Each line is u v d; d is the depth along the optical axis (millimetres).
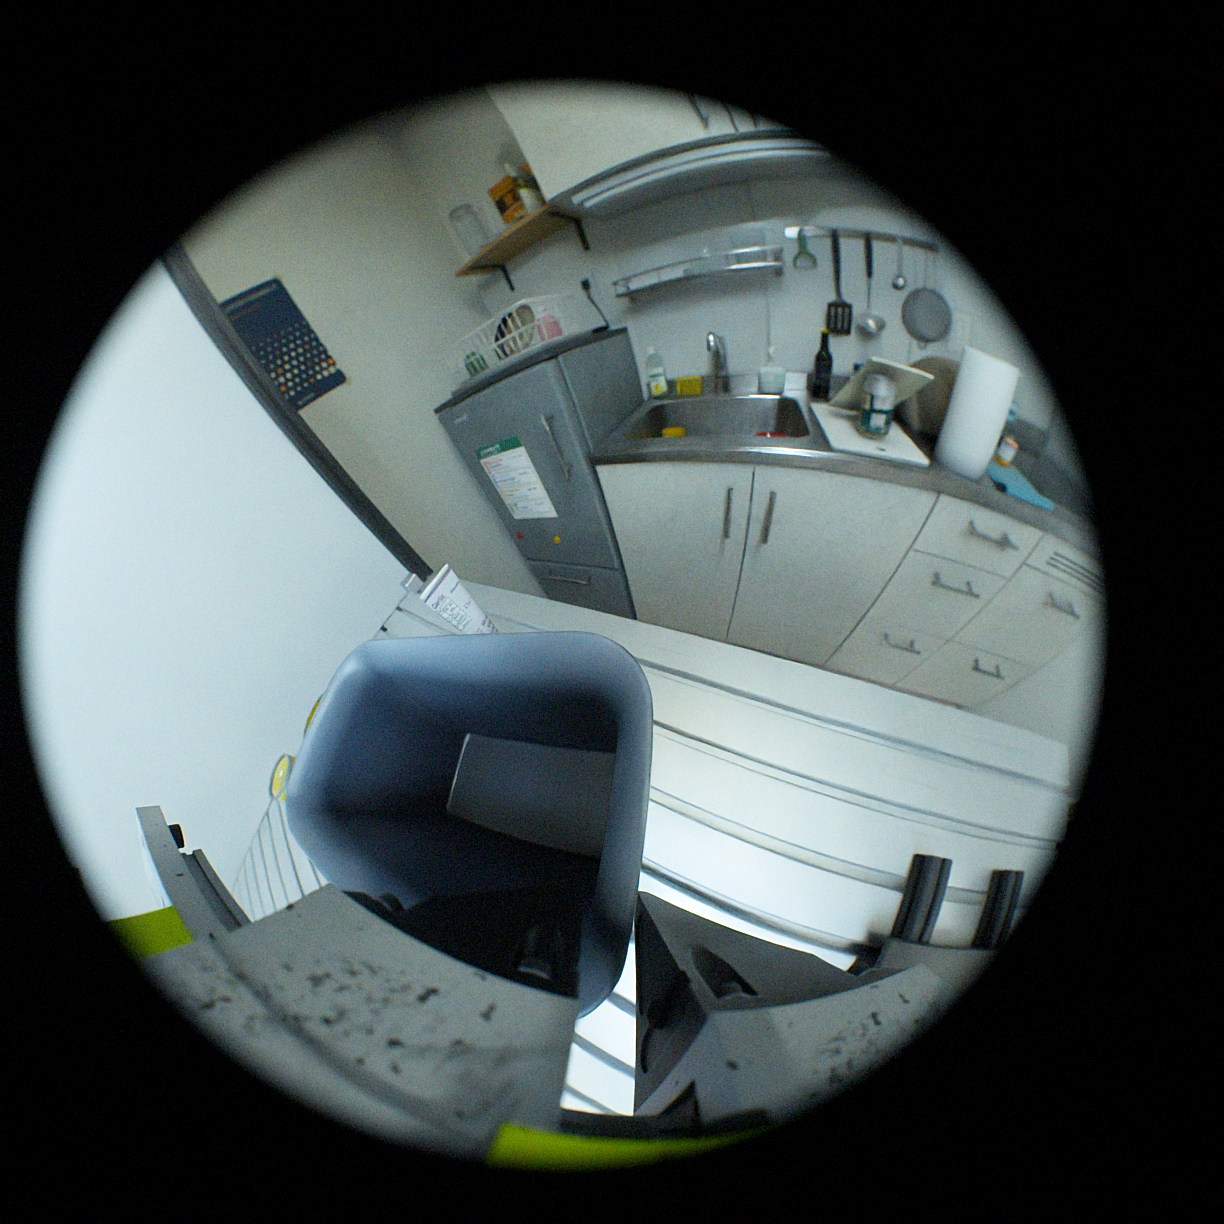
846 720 142
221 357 128
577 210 303
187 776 189
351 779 148
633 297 571
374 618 441
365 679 170
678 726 195
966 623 321
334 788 136
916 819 87
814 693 164
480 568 1161
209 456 172
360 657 166
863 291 224
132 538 114
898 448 276
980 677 341
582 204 258
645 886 137
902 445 275
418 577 470
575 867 136
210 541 205
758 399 604
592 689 110
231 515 220
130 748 117
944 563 301
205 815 203
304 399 459
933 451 246
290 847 238
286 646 322
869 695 142
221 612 234
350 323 450
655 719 205
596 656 101
